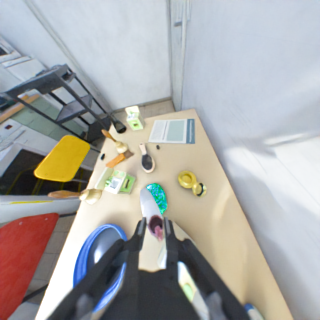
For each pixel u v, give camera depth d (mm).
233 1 236
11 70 1077
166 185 340
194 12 459
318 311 154
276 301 175
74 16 1087
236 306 51
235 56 252
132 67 1533
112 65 1499
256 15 188
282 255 199
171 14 1005
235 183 320
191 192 309
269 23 169
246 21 210
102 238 291
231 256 216
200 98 524
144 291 58
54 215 480
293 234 175
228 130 321
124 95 1941
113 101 2049
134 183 373
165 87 1835
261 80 195
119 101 2056
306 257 160
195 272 81
